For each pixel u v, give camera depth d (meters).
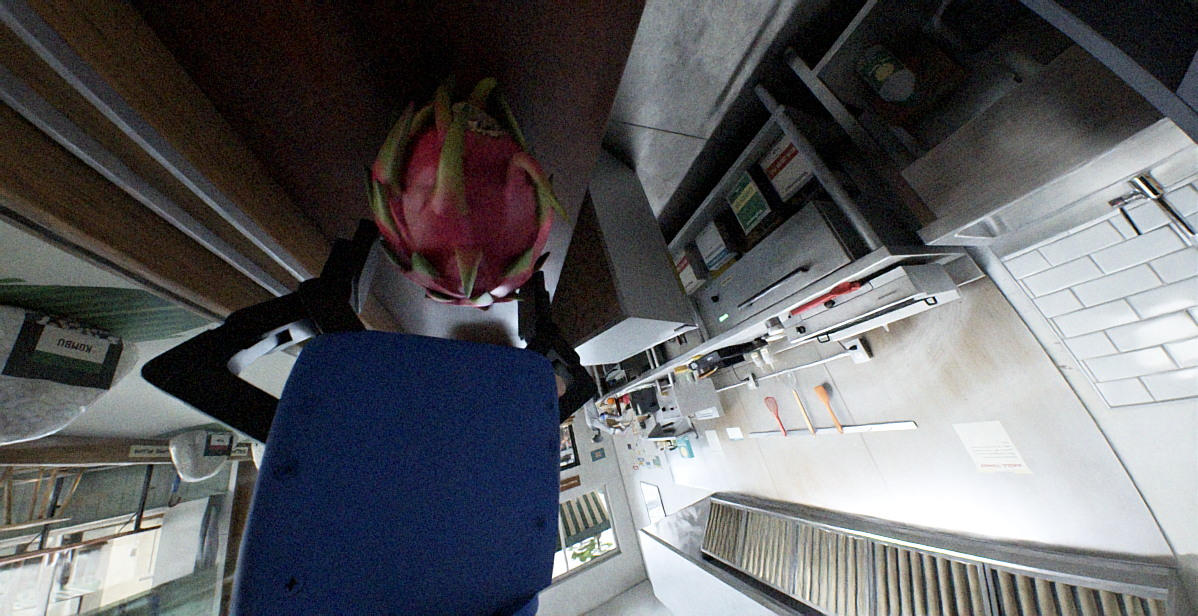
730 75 1.046
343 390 0.089
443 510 0.086
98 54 0.076
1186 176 0.597
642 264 0.960
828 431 1.547
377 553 0.073
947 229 0.679
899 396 1.248
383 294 0.281
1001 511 0.980
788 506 1.835
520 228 0.136
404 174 0.114
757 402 1.989
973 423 1.036
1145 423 0.699
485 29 0.122
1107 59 0.189
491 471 0.100
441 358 0.112
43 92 0.075
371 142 0.152
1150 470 0.692
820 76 0.929
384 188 0.112
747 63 1.019
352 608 0.066
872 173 1.250
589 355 1.064
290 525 0.068
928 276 0.838
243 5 0.096
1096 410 0.780
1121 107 0.441
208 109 0.114
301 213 0.174
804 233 0.948
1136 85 0.181
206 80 0.111
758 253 1.122
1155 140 0.600
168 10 0.091
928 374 1.148
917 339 1.170
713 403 2.165
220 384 0.083
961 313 1.040
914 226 1.142
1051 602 0.797
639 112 1.095
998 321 0.954
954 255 0.962
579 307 0.919
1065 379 0.832
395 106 0.123
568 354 0.169
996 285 0.953
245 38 0.104
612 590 3.918
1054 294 0.835
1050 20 0.214
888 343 1.266
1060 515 0.851
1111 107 0.451
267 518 0.067
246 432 0.082
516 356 0.134
